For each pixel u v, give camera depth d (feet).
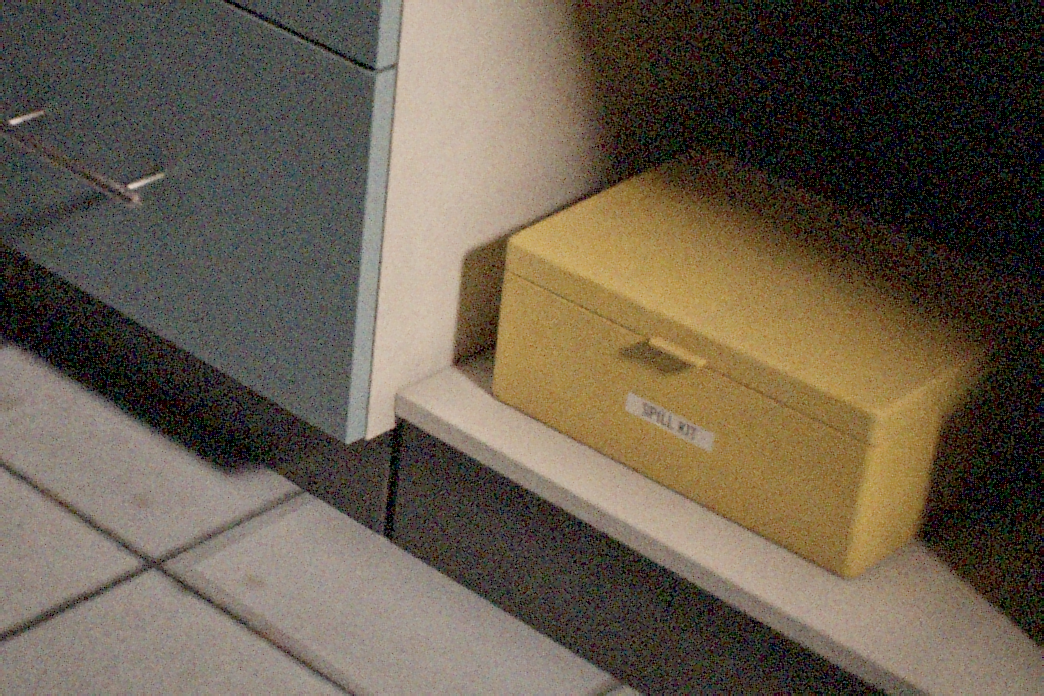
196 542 6.817
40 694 6.287
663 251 6.406
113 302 7.046
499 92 6.454
